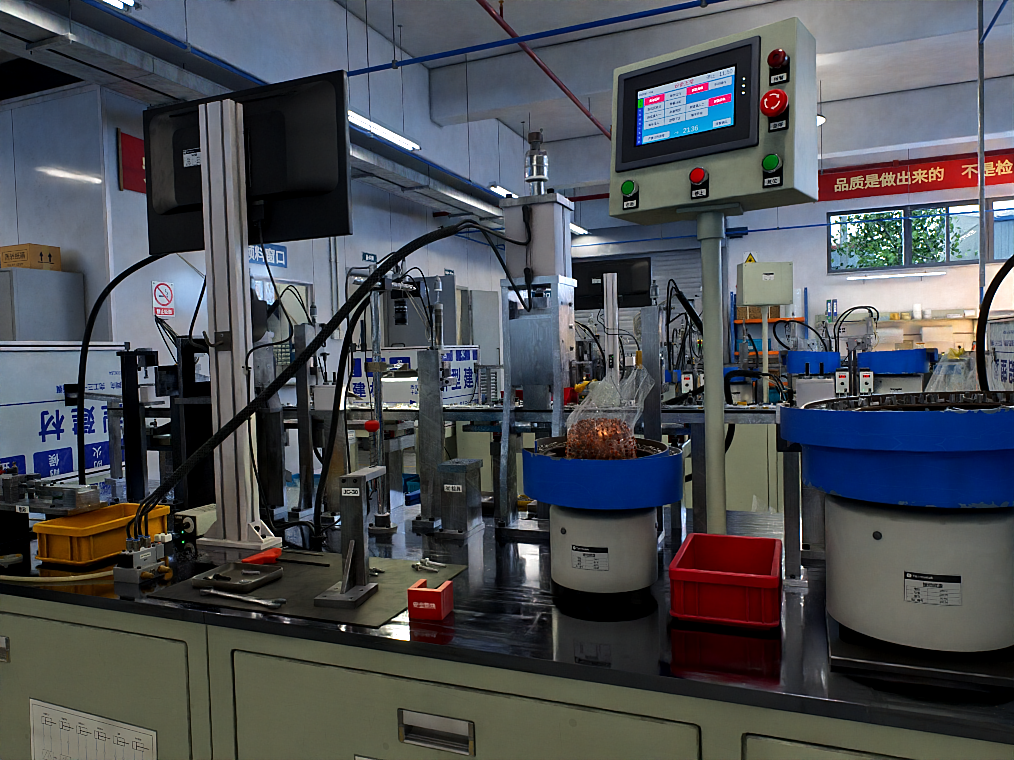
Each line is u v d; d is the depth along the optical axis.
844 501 0.907
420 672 0.975
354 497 1.160
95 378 2.613
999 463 0.780
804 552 1.292
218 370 1.504
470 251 10.622
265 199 1.510
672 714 0.849
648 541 1.099
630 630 0.986
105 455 2.650
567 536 1.099
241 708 1.095
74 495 1.470
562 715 0.900
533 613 1.061
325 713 1.037
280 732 1.069
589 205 11.540
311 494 1.774
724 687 0.821
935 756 0.748
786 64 1.082
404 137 6.087
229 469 1.491
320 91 1.448
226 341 1.475
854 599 0.882
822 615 1.020
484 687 0.939
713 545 1.180
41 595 1.247
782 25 1.096
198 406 1.785
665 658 0.895
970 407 0.983
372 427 1.232
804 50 1.114
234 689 1.105
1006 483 0.782
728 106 1.135
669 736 0.851
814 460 0.904
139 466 1.950
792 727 0.799
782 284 4.459
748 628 0.981
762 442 4.167
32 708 1.274
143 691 1.171
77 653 1.226
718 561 1.178
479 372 5.330
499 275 11.627
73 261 5.212
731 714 0.823
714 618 0.989
